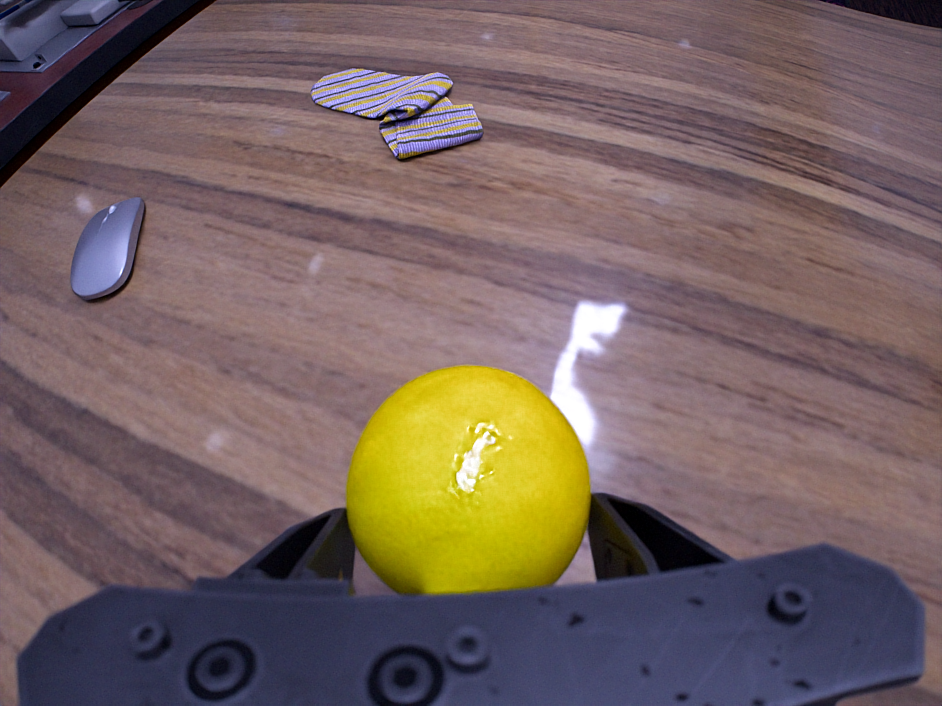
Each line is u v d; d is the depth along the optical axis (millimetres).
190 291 358
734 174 382
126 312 353
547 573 104
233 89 503
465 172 398
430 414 108
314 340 327
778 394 284
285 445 291
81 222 416
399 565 102
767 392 285
